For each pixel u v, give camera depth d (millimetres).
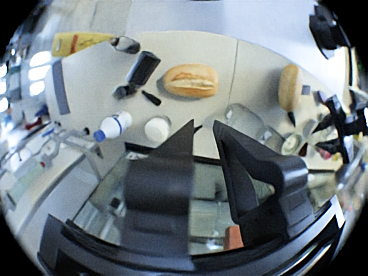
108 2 541
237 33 224
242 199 60
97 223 358
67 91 331
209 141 336
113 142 406
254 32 207
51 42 718
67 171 267
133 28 252
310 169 307
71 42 457
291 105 188
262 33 201
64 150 312
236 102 270
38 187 142
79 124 402
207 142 339
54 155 238
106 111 346
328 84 178
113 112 343
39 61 892
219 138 86
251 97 256
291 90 170
